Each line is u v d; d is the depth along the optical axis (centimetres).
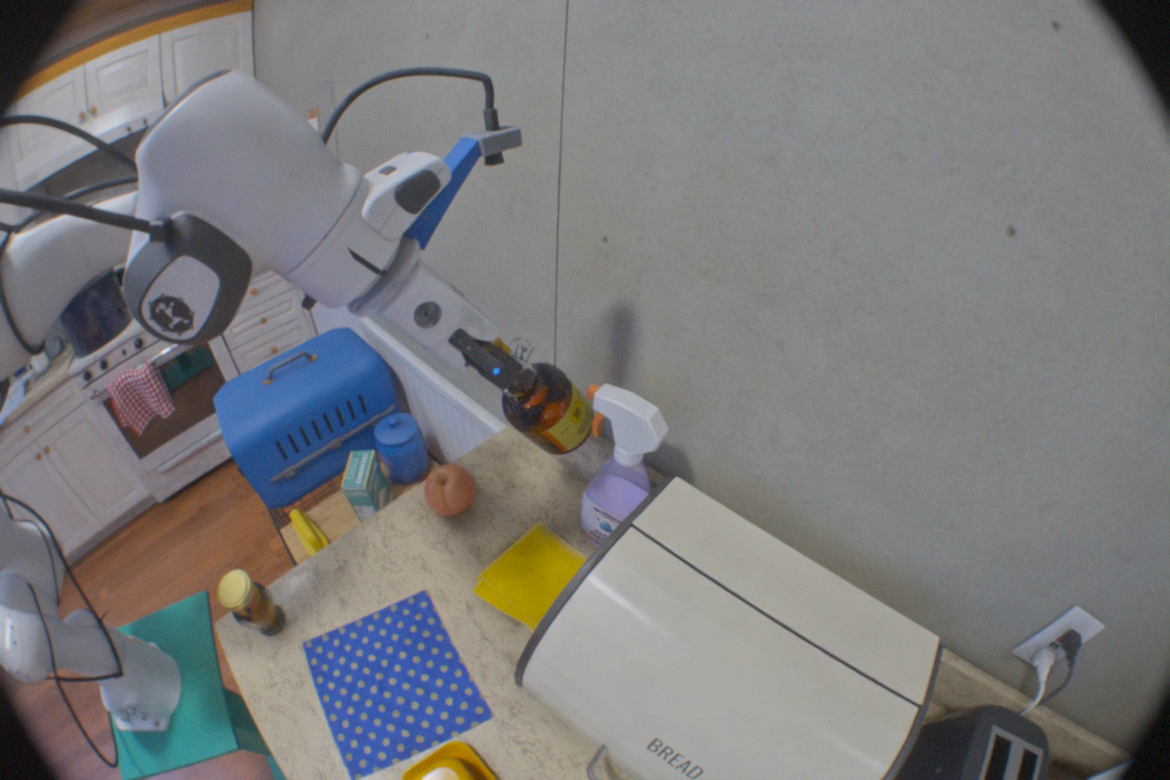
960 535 30.9
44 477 78.7
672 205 38.4
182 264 15.5
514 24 37.2
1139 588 13.9
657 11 27.7
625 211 42.3
